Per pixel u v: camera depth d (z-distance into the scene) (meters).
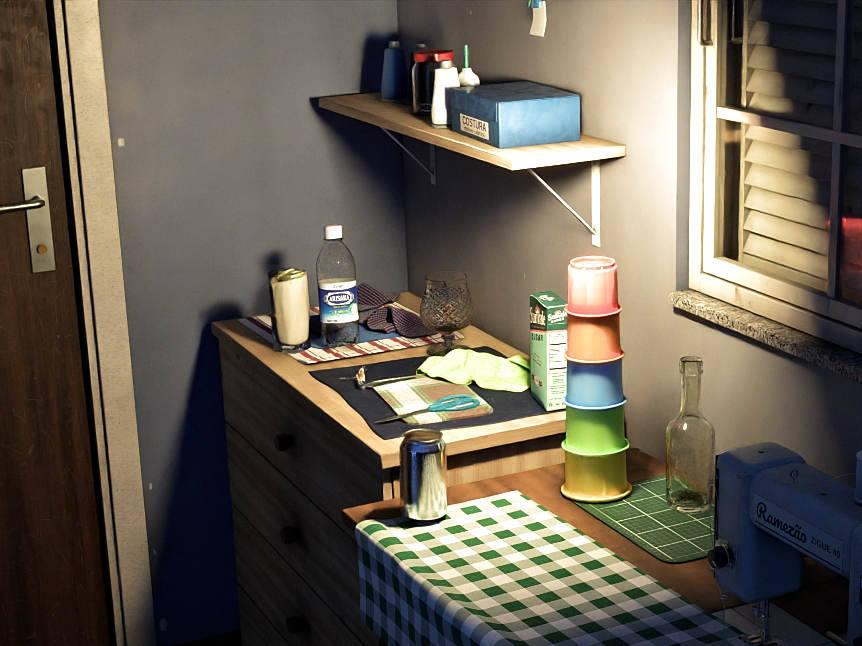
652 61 2.364
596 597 1.991
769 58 2.166
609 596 1.992
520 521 2.228
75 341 3.081
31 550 3.145
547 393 2.533
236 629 3.355
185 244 3.103
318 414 2.620
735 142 2.337
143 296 3.092
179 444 3.198
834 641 1.862
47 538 3.153
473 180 2.974
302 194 3.182
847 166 2.135
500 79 2.814
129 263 3.064
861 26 2.055
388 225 3.280
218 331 3.082
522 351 2.896
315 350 2.911
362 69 3.173
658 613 1.943
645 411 2.533
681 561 2.080
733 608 1.952
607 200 2.542
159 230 3.073
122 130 2.996
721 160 2.307
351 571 2.612
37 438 3.095
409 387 2.673
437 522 2.234
